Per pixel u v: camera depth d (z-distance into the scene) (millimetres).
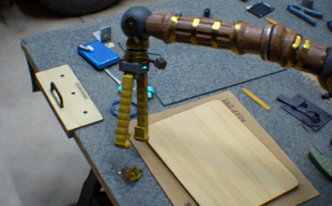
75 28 2227
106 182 1677
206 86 2008
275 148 1806
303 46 1431
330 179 1716
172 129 1829
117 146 1632
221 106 1921
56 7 3553
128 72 1622
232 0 2442
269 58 1474
